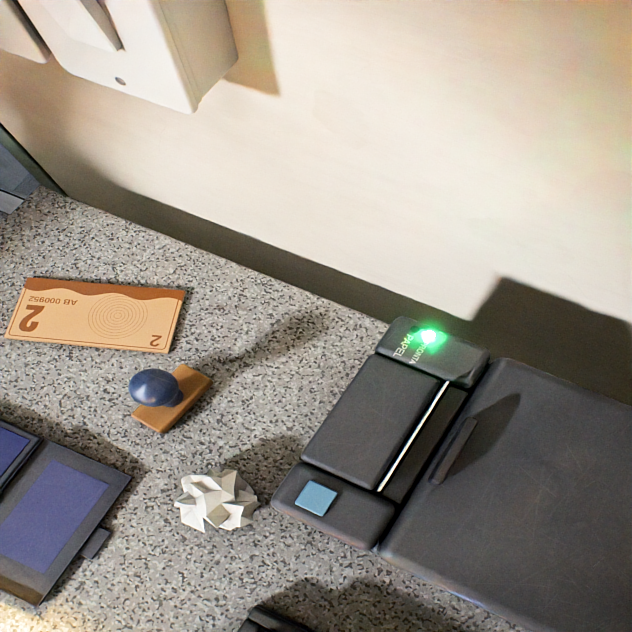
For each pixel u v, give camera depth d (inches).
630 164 9.93
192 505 15.64
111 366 18.64
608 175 10.41
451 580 11.46
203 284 19.63
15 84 17.81
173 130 16.12
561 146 10.24
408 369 13.13
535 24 8.23
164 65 10.19
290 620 15.40
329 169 14.44
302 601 15.87
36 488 16.98
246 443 17.55
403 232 15.87
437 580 11.50
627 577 11.36
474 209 13.30
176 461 17.42
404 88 10.59
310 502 11.99
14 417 18.12
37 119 19.71
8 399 18.35
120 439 17.74
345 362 18.40
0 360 18.86
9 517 16.69
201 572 16.24
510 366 13.06
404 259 17.47
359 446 12.50
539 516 11.84
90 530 16.66
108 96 15.90
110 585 16.20
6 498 16.88
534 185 11.57
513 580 11.41
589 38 8.07
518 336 19.24
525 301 16.59
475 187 12.49
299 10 9.92
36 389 18.44
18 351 18.95
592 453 12.27
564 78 8.87
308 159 14.42
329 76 11.17
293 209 17.56
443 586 11.51
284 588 16.01
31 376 18.61
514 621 11.25
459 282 17.31
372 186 14.31
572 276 14.19
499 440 12.44
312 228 18.27
